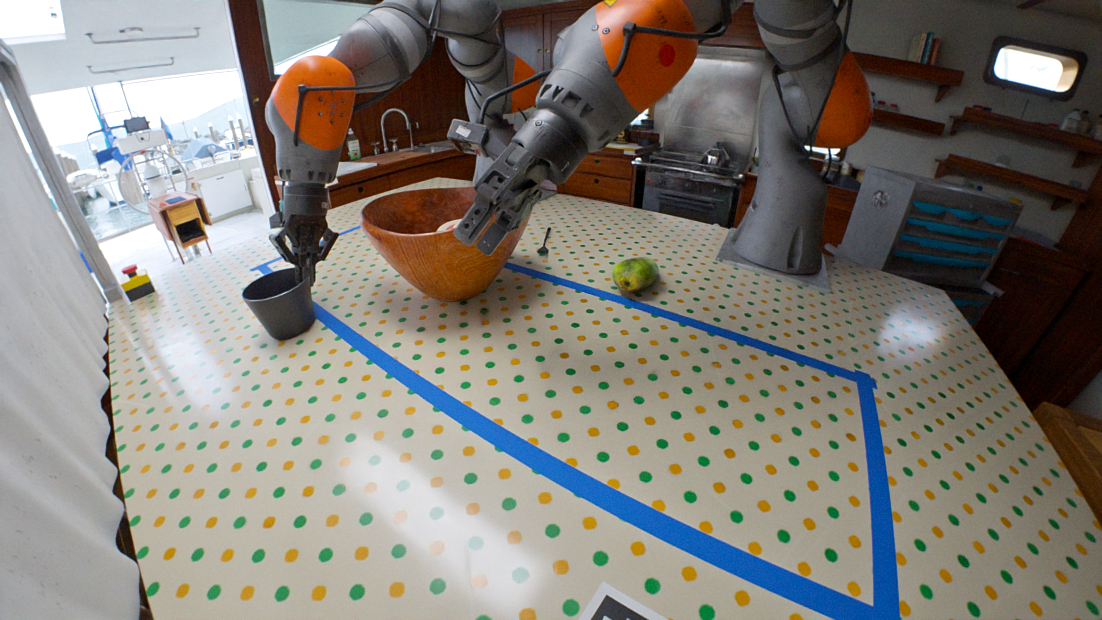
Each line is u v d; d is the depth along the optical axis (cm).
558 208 113.0
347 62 51.9
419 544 28.5
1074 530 21.0
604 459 37.0
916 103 145.9
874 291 69.5
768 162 70.8
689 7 36.4
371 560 26.8
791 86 60.0
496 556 28.0
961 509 26.4
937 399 40.4
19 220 33.0
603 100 33.2
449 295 60.4
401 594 24.6
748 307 63.1
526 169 34.1
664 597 24.6
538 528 30.4
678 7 30.7
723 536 28.7
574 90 32.8
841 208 150.8
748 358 50.7
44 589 12.3
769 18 47.6
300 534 27.8
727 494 32.4
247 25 130.0
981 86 122.9
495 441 39.0
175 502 28.0
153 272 286.7
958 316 60.1
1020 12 97.5
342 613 22.6
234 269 78.9
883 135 163.6
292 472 33.5
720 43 168.6
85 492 22.1
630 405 43.6
